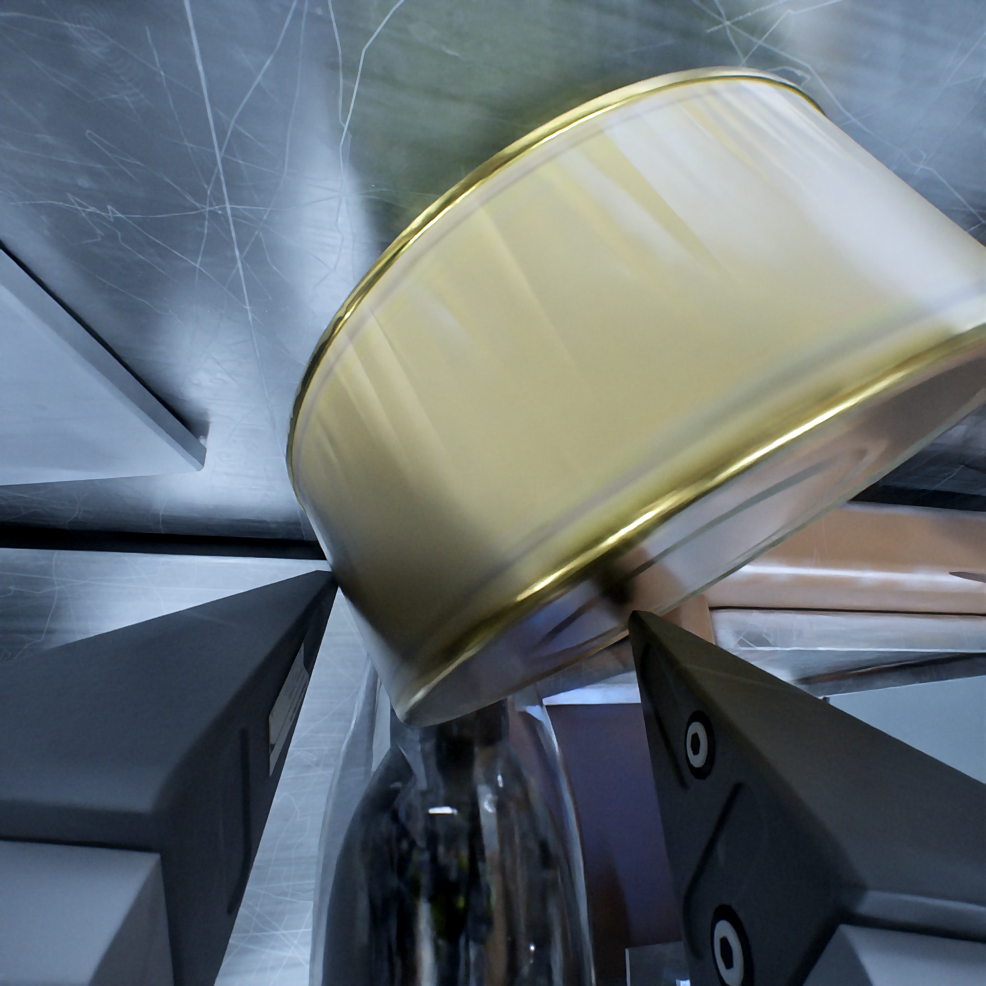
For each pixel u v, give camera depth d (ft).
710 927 0.212
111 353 0.453
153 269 0.379
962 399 0.278
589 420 0.179
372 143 0.307
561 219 0.198
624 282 0.186
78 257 0.368
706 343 0.173
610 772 1.333
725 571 0.463
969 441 0.642
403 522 0.219
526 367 0.191
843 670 1.292
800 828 0.166
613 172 0.200
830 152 0.213
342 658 0.752
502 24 0.260
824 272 0.178
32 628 0.682
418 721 0.293
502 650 0.247
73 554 0.725
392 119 0.296
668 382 0.173
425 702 0.247
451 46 0.267
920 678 1.165
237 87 0.280
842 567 0.617
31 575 0.704
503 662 0.281
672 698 0.271
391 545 0.226
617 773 1.336
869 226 0.190
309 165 0.317
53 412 0.468
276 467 0.637
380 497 0.228
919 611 0.761
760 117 0.215
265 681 0.208
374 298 0.227
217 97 0.284
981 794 0.190
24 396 0.447
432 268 0.214
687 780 0.244
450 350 0.206
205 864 0.171
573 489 0.178
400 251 0.219
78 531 0.782
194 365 0.471
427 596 0.213
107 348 0.448
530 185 0.205
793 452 0.190
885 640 0.718
